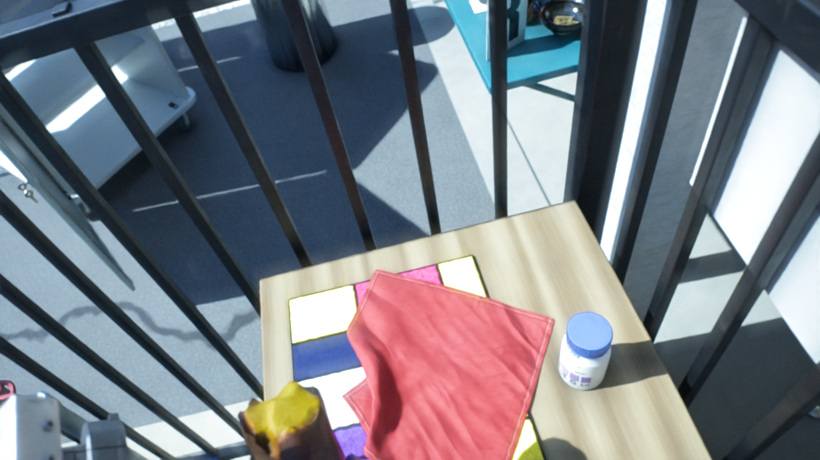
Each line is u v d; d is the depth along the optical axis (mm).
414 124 677
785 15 351
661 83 541
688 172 819
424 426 630
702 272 1555
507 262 748
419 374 668
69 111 2390
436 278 748
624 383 625
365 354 672
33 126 589
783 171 431
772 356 1378
